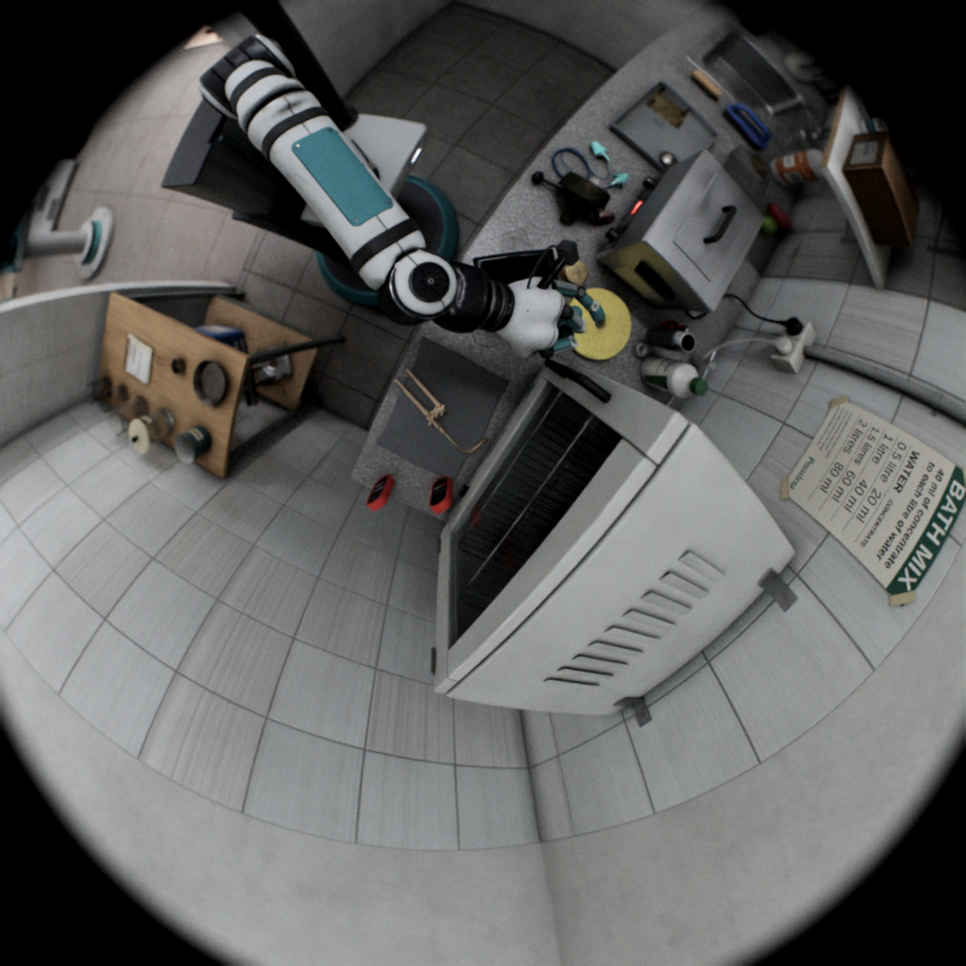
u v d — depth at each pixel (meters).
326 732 0.454
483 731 0.636
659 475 0.243
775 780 0.191
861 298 0.253
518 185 0.448
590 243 0.515
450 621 0.453
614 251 0.443
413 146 0.445
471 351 0.617
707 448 0.233
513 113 0.829
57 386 0.326
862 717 0.135
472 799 0.470
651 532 0.270
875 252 0.165
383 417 0.666
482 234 0.500
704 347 0.630
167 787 0.176
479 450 0.723
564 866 0.337
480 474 0.625
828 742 0.160
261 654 0.499
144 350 0.519
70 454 0.369
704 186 0.290
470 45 0.541
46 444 0.296
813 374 0.372
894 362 0.201
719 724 0.321
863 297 0.248
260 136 0.120
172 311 0.772
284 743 0.386
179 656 0.367
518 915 0.243
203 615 0.466
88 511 0.362
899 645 0.132
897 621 0.147
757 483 0.449
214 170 0.200
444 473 0.742
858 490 0.259
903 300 0.158
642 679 0.426
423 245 0.244
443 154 0.943
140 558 0.427
